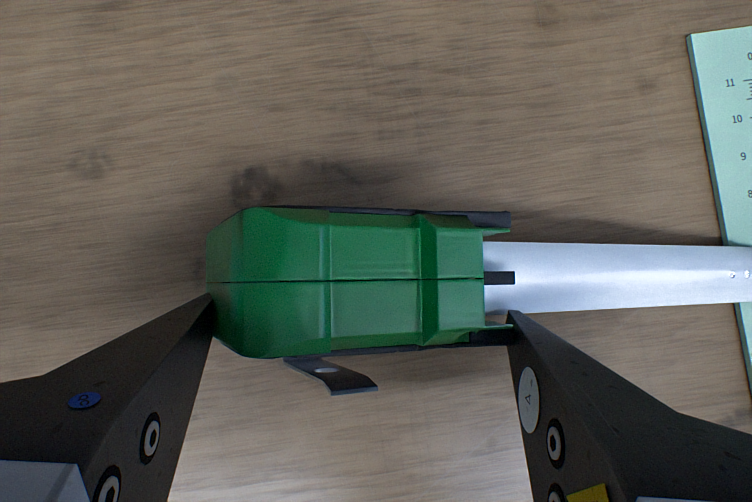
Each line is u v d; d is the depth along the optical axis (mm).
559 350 106
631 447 76
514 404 172
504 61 180
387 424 171
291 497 169
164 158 175
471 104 178
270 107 177
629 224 177
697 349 175
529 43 180
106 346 96
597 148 178
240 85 177
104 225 173
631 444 76
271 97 177
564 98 179
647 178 178
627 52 181
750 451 77
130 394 81
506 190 177
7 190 173
